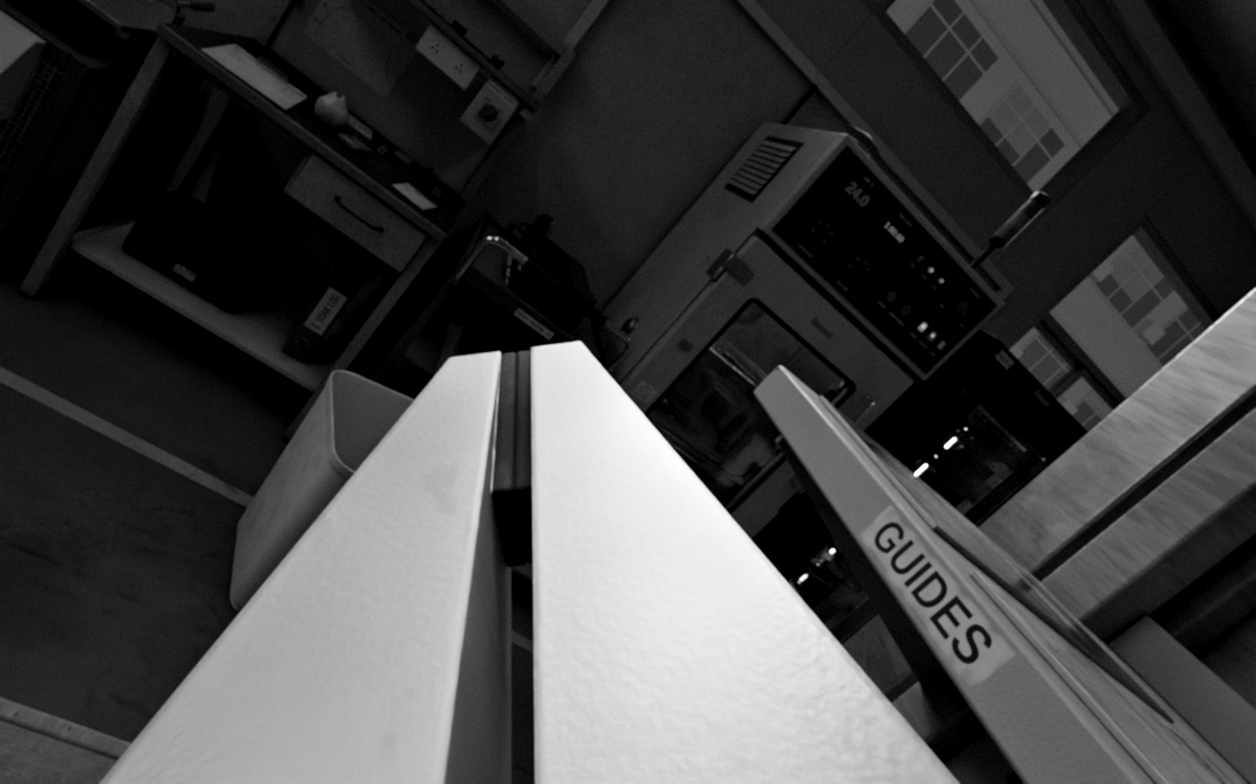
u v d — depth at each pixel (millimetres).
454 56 1911
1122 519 430
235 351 2237
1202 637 421
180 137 2206
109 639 1280
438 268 2488
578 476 53
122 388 1780
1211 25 2333
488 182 2382
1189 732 331
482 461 57
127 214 2284
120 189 2125
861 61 2364
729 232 1975
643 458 55
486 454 58
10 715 385
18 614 1208
